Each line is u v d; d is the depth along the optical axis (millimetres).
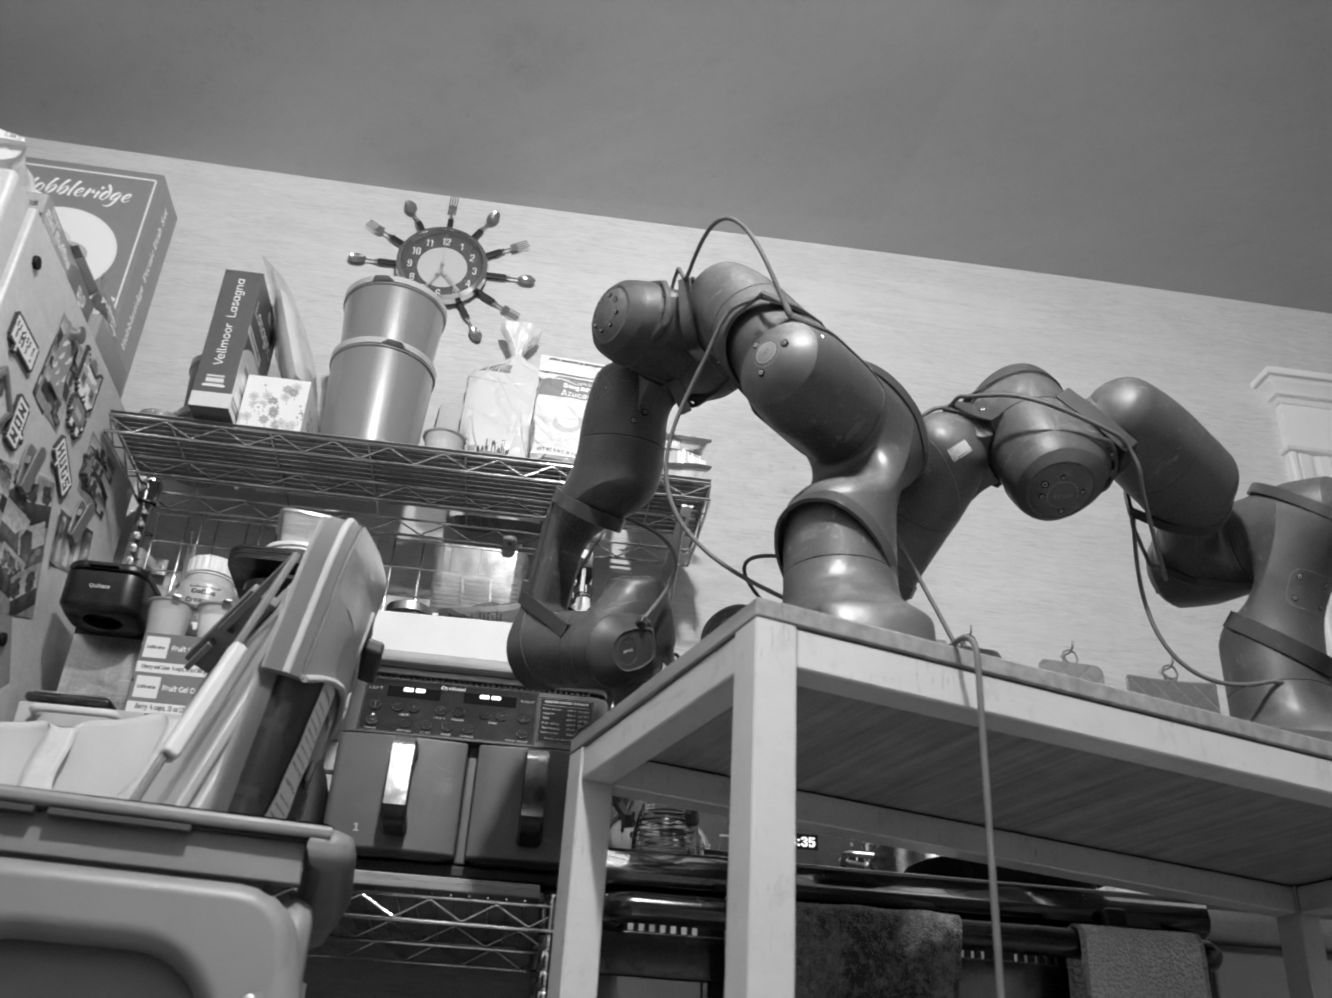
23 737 1450
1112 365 2822
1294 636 1399
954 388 2732
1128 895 1557
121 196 2406
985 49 2370
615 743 1133
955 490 1395
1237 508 1493
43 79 2561
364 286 2307
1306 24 2286
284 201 2724
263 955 950
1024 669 1018
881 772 1233
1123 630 2505
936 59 2397
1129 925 1537
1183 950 1466
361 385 2196
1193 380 2834
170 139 2690
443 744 1810
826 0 2295
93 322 2065
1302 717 1342
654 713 1066
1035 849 1388
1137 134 2533
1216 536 1486
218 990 931
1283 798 1238
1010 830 1387
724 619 1581
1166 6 2268
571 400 2220
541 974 1679
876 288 2835
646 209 2800
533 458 2146
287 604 1114
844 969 1403
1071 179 2652
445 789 1782
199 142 2692
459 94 2541
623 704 1134
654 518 2306
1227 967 1586
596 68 2463
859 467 1279
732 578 2442
